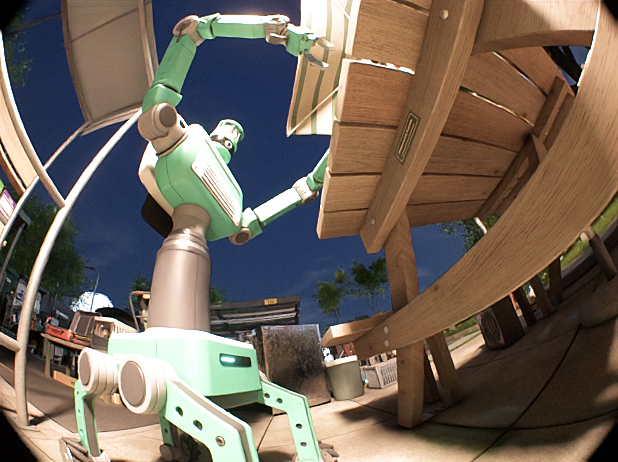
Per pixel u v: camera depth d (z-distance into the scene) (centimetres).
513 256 19.7
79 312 140.1
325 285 964.0
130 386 15.8
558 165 12.2
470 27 18.5
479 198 74.2
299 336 160.1
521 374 36.6
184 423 15.5
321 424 77.6
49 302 288.4
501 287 21.5
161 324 33.9
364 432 54.2
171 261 43.6
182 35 43.9
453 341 285.7
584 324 24.9
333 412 99.4
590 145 7.5
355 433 55.5
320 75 159.7
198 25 44.1
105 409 54.9
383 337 57.7
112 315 354.9
